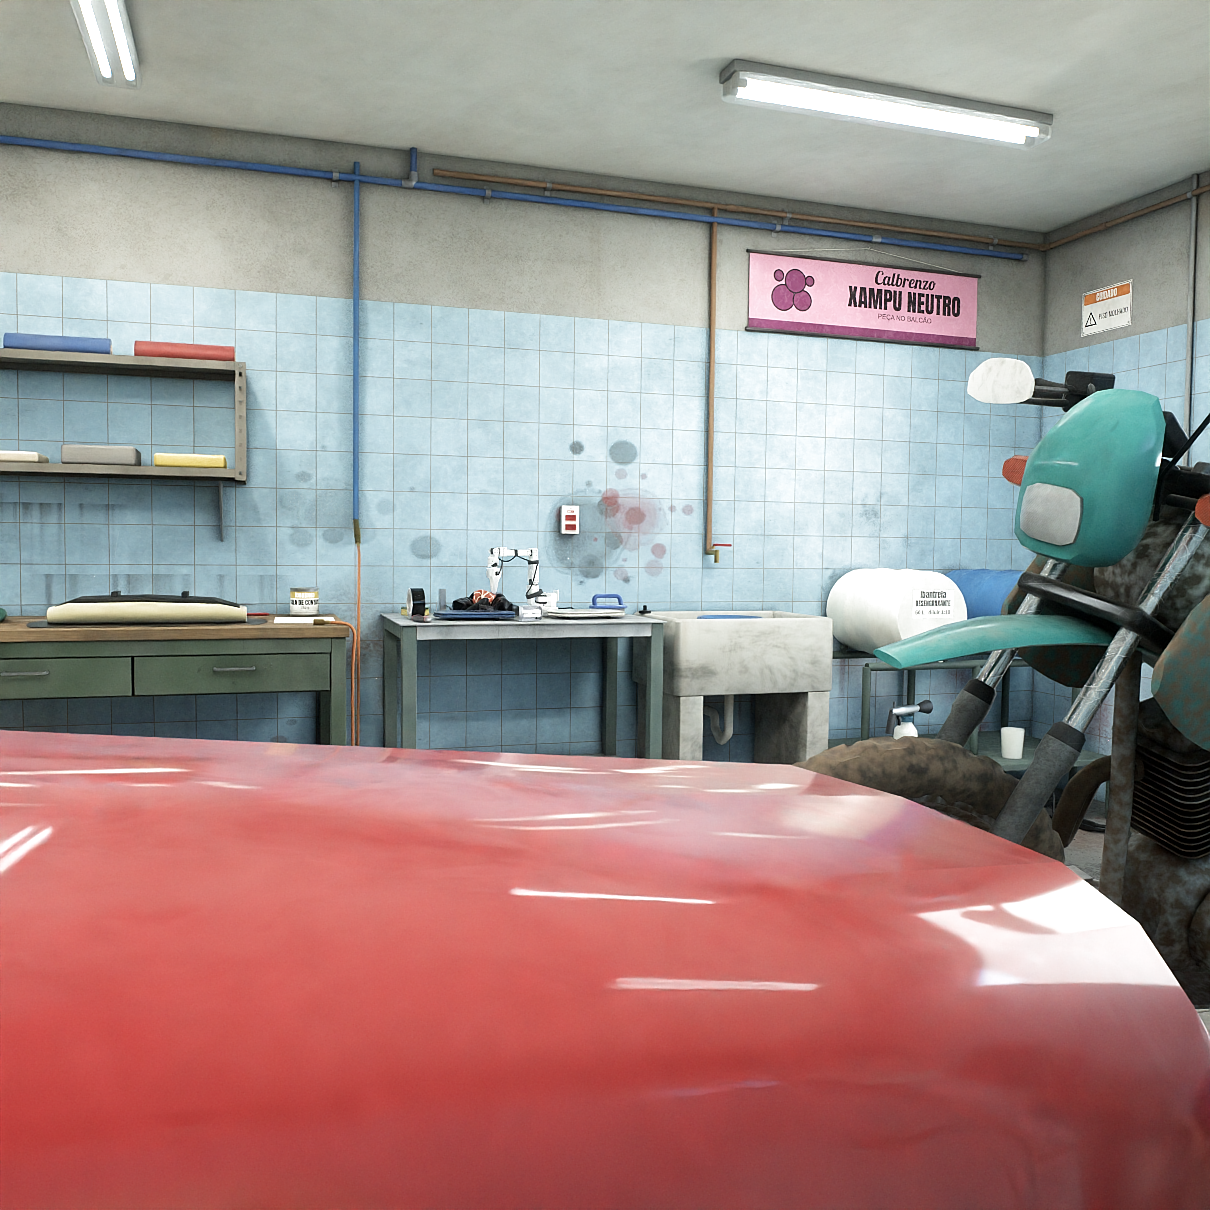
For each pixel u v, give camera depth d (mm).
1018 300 5152
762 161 4284
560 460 4479
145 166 3920
